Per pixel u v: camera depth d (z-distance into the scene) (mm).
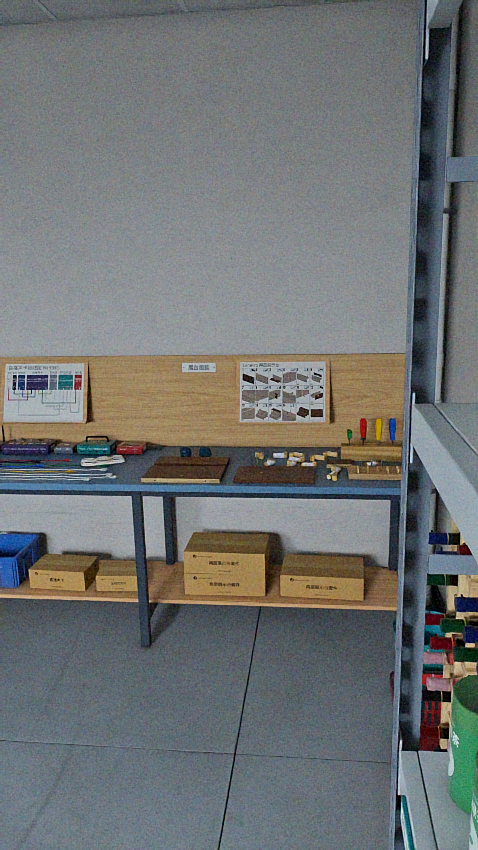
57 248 3216
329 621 3178
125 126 3050
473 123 2587
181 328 3243
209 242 3132
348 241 3063
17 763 2293
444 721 1798
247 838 1967
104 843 1961
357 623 3155
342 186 3009
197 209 3102
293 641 3013
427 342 735
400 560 780
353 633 3068
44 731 2452
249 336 3216
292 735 2401
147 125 3038
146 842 1961
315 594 3077
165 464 3007
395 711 825
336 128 2955
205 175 3062
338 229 3055
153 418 3348
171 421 3342
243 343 3227
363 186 3000
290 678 2739
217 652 2939
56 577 3208
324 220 3052
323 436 3275
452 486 495
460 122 2824
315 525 3409
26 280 3270
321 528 3409
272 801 2103
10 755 2332
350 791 2136
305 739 2379
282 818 2036
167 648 2980
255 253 3121
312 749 2328
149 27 2941
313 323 3168
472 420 619
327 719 2482
